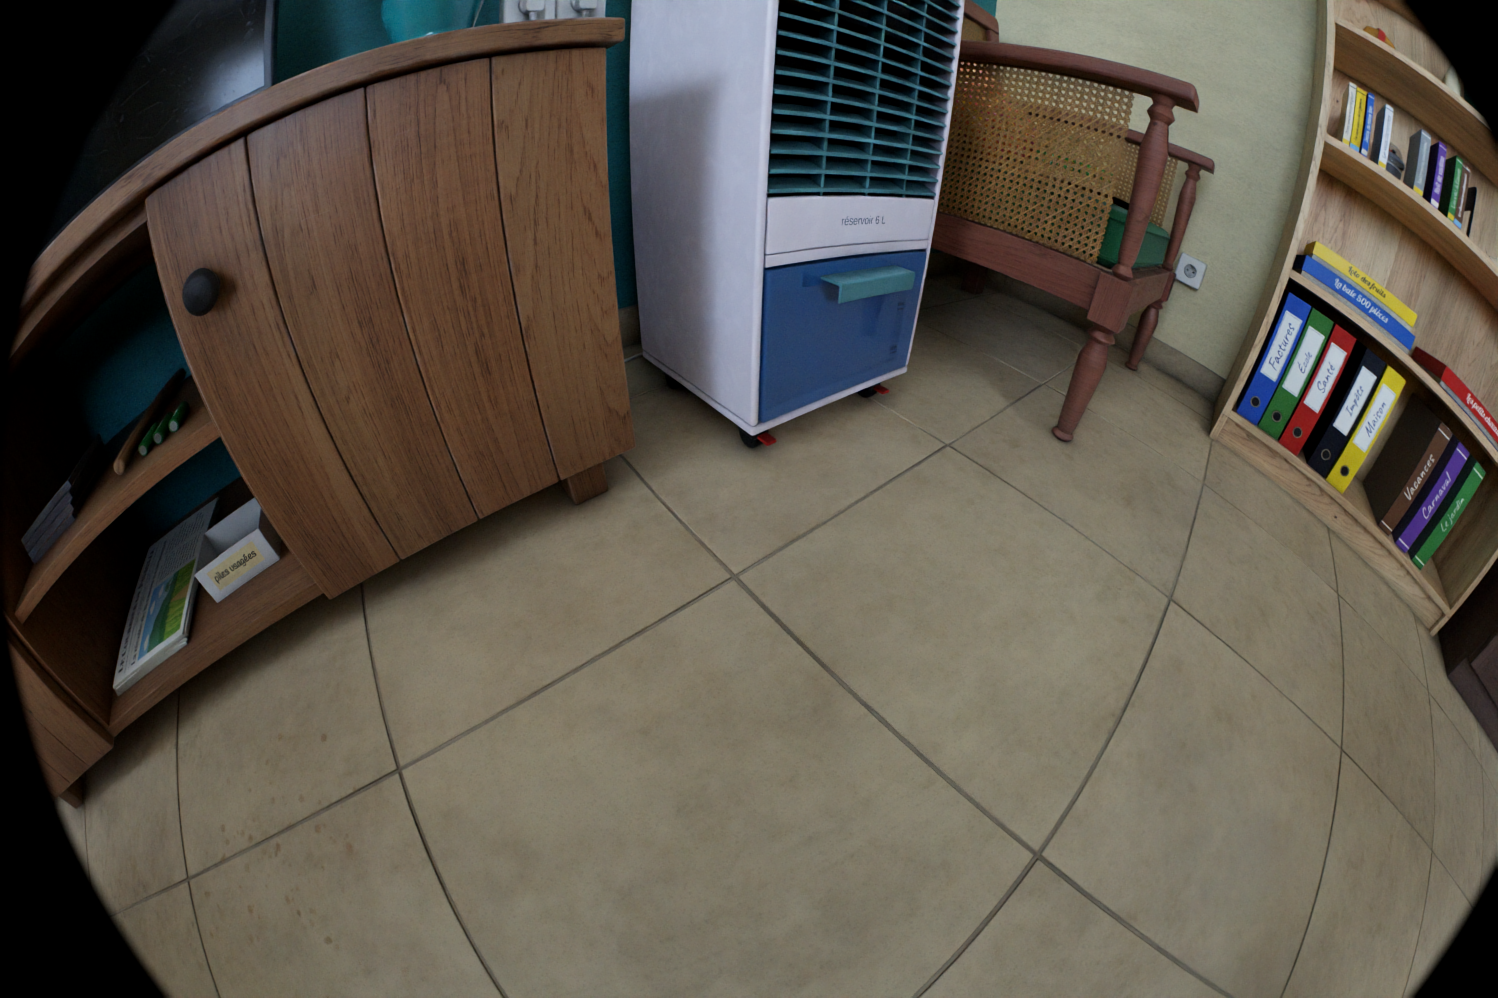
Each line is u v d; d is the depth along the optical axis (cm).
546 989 19.7
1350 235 47.5
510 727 35.6
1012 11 84.6
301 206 17.4
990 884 28.2
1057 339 115.1
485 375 36.9
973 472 66.7
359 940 16.9
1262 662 41.8
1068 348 111.1
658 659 42.7
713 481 61.6
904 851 30.8
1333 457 60.3
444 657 39.4
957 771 35.8
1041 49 42.6
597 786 33.1
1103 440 77.5
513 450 43.0
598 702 38.7
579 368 43.5
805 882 28.9
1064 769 35.3
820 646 45.0
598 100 28.7
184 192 8.4
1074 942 23.2
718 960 23.8
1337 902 14.7
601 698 39.1
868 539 55.8
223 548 31.4
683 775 34.8
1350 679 36.8
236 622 27.0
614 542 52.9
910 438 71.8
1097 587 51.6
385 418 31.6
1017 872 28.7
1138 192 46.4
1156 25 57.9
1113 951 21.7
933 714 40.0
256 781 22.6
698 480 61.6
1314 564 55.8
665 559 51.6
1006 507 61.5
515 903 24.4
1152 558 55.6
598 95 28.4
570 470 49.3
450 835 27.1
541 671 40.2
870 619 47.6
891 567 52.8
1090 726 38.3
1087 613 48.7
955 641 45.9
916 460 67.8
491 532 52.3
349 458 30.4
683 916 26.2
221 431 19.5
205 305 13.4
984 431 75.2
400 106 18.6
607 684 40.2
